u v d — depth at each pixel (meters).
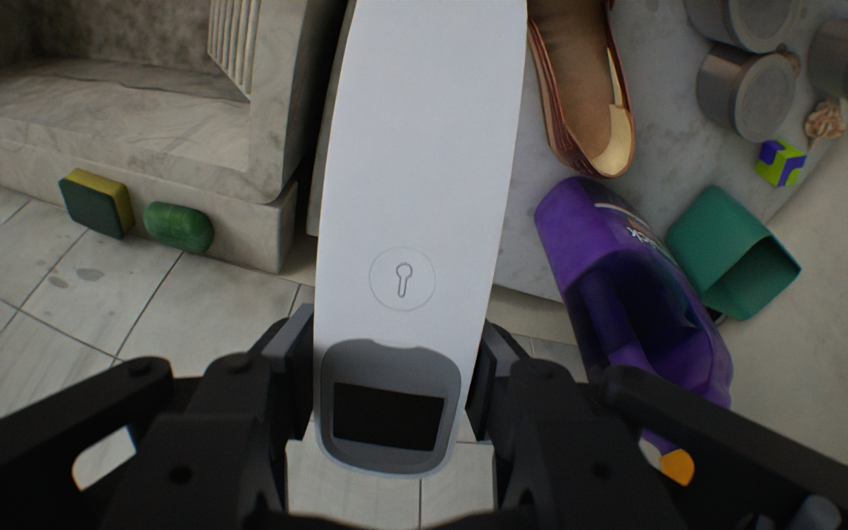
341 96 0.056
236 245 0.321
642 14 0.174
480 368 0.067
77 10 0.254
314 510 0.202
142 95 0.287
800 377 0.235
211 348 0.261
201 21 0.324
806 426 0.206
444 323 0.065
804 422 0.210
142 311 0.251
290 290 0.341
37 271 0.208
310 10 0.176
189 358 0.244
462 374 0.068
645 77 0.210
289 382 0.058
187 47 0.347
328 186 0.059
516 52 0.053
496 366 0.062
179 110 0.289
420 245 0.062
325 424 0.072
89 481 0.135
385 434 0.073
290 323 0.072
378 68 0.054
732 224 0.235
